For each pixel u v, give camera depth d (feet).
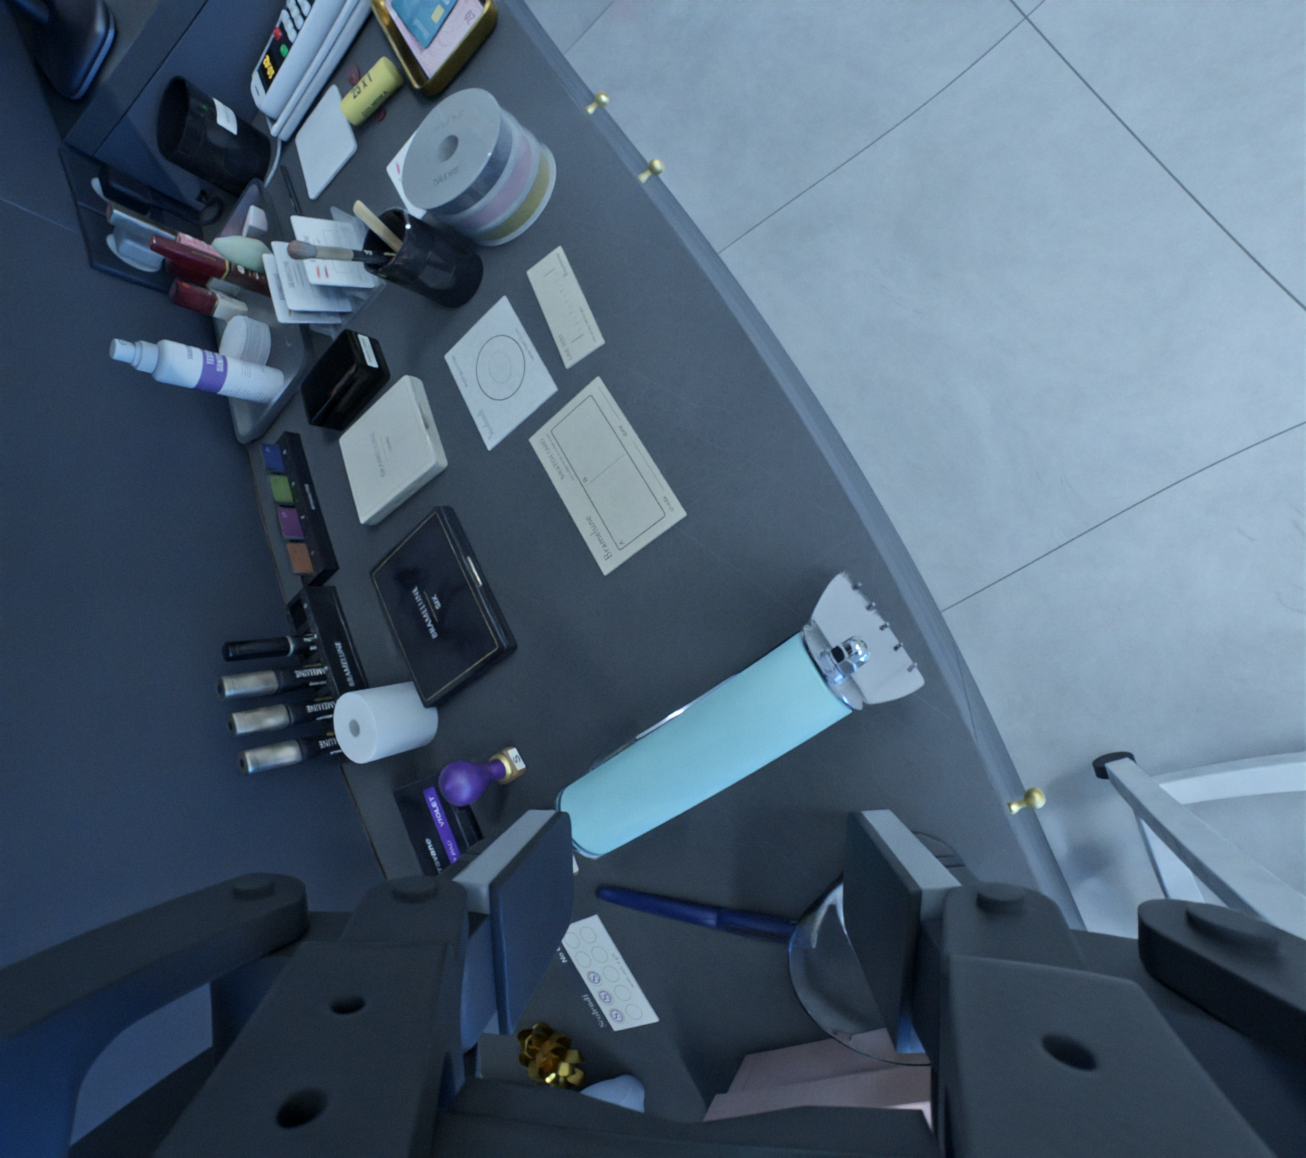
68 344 1.473
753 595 1.050
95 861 1.033
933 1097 0.164
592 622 1.209
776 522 1.026
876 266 3.556
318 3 1.501
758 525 1.042
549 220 1.240
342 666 1.508
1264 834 2.641
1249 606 2.646
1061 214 2.991
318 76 1.633
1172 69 2.751
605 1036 1.227
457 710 1.396
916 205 3.395
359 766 1.593
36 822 0.991
